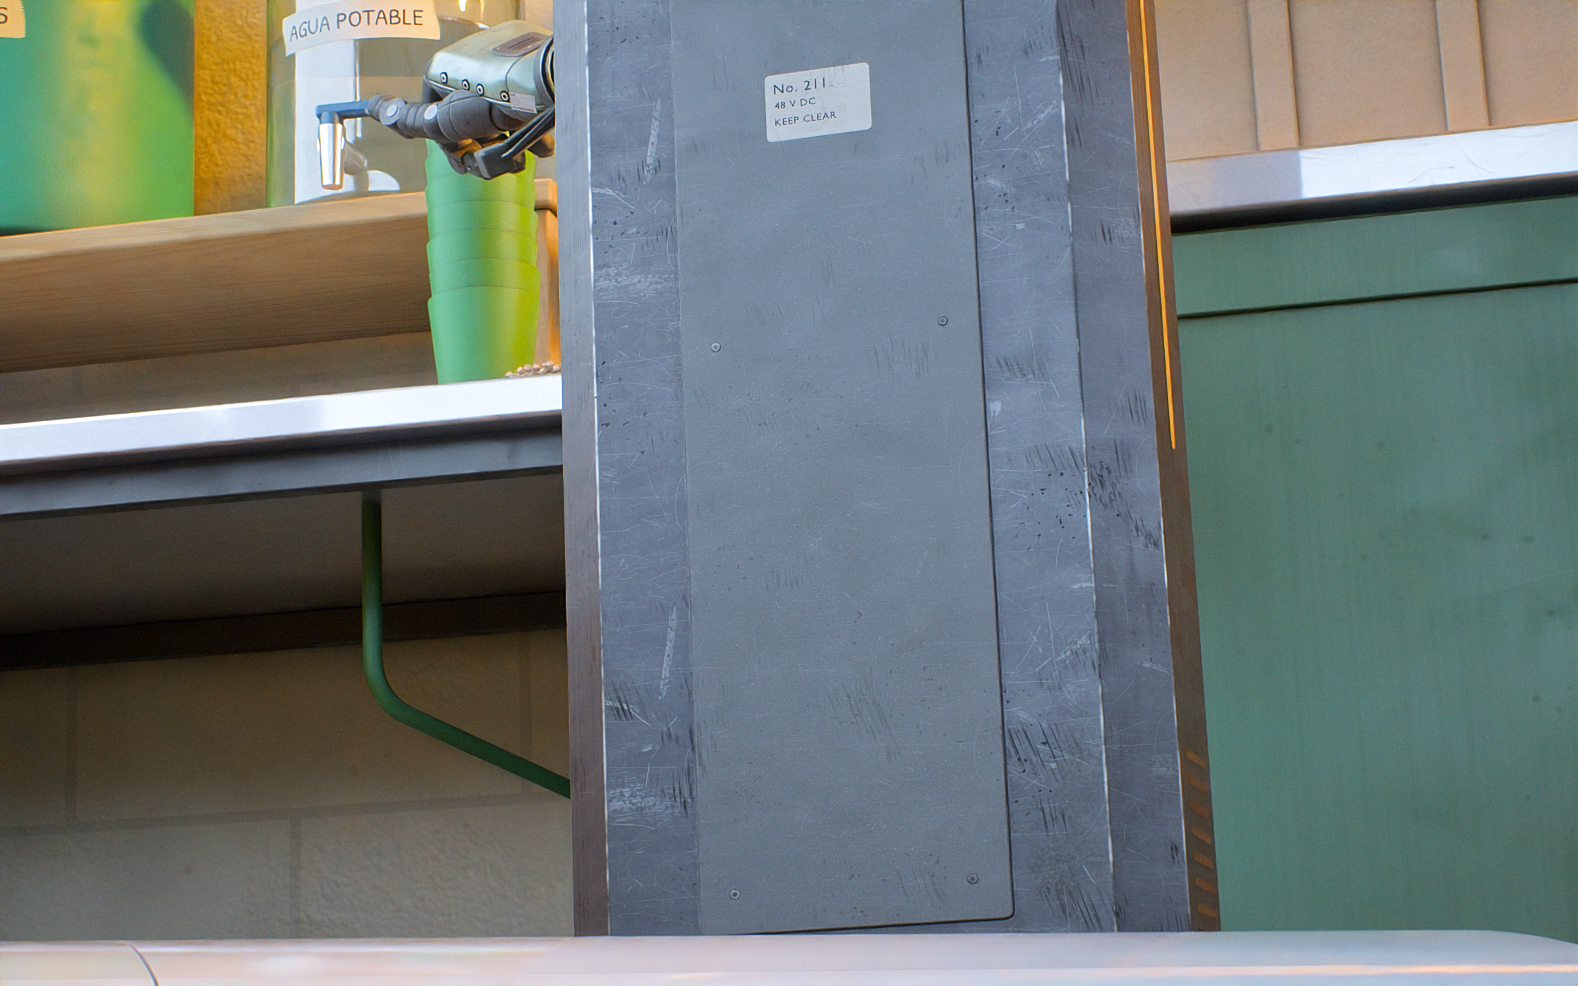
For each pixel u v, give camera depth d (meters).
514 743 2.667
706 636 1.337
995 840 1.281
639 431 1.370
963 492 1.318
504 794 2.658
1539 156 1.942
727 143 1.386
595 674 1.356
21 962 0.425
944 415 1.328
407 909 2.654
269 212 2.473
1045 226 1.336
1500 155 1.948
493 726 2.674
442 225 2.269
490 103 2.027
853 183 1.364
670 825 1.326
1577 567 1.900
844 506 1.332
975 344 1.331
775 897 1.303
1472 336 1.946
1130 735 1.286
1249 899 1.897
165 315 2.677
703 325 1.370
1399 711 1.903
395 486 2.126
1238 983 0.453
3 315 2.661
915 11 1.373
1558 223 1.944
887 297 1.348
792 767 1.313
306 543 2.420
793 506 1.339
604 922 1.327
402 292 2.636
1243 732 1.921
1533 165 1.942
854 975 0.441
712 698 1.330
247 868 2.694
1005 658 1.299
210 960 0.432
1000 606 1.305
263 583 2.559
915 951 0.462
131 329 2.714
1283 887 1.895
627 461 1.368
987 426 1.324
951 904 1.281
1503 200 1.962
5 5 2.578
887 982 0.440
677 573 1.350
